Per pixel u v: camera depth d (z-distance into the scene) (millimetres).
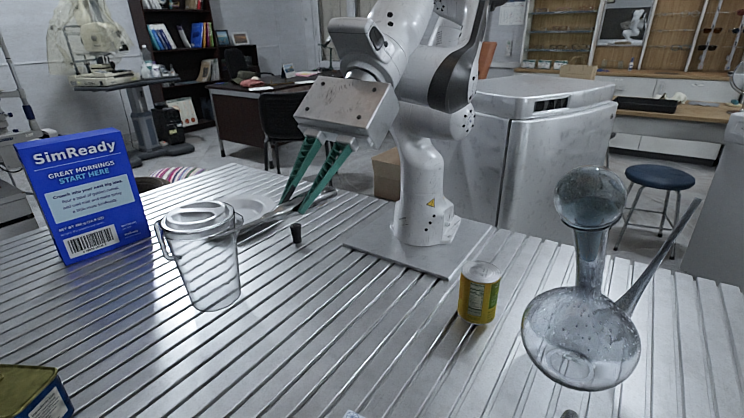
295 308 823
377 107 495
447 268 927
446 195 2092
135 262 1002
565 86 1825
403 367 674
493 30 4577
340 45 528
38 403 542
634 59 3895
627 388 624
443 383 642
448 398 616
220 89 3774
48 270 977
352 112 505
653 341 715
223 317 802
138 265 989
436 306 820
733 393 610
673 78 3487
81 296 877
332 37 521
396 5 553
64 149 923
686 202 2902
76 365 694
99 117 4591
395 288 878
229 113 3878
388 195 3062
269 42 6368
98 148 973
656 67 3820
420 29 574
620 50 3933
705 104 2472
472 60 602
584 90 1718
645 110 2315
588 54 4099
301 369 675
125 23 4595
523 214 1789
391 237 1070
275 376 663
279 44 6534
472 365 674
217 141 4815
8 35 3785
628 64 3937
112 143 992
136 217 1084
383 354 702
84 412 607
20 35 3857
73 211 971
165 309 829
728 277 1815
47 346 740
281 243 1074
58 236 962
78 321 800
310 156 526
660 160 3784
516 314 790
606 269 925
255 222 453
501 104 1661
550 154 1711
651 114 2281
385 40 521
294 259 998
